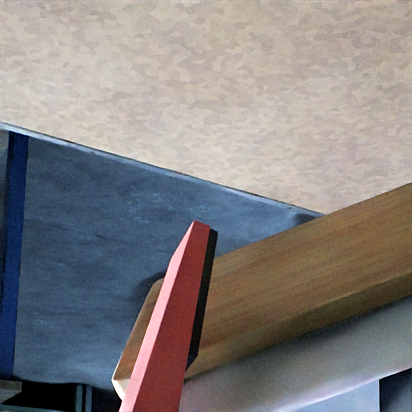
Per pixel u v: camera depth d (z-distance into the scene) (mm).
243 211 2319
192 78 257
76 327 3469
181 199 2243
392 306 157
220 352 156
